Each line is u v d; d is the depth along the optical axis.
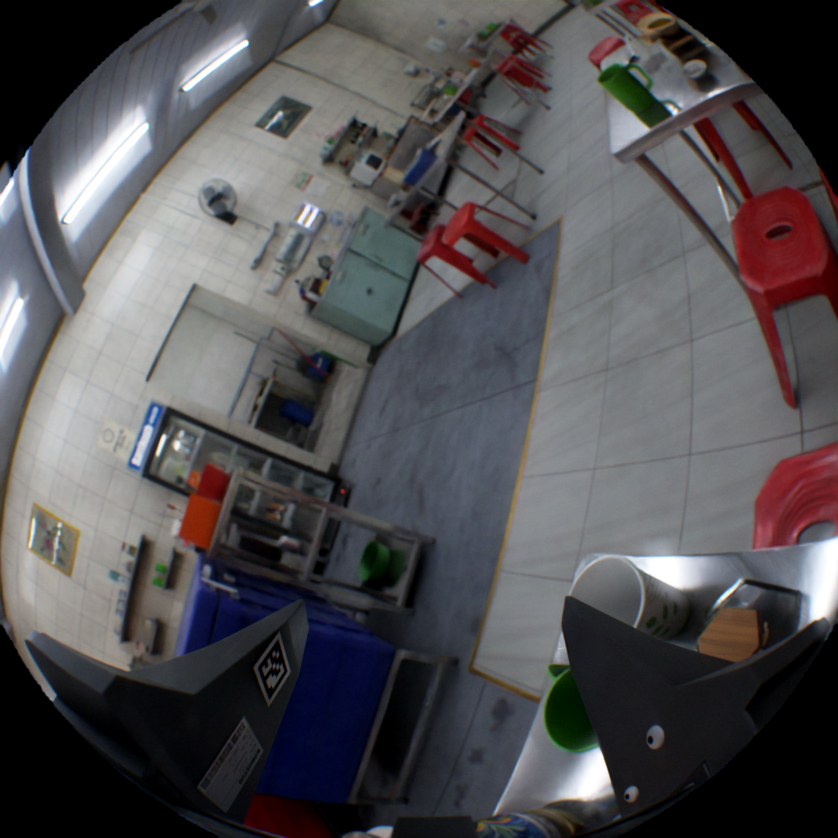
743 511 0.904
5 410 2.438
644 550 1.159
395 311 4.464
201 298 6.270
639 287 1.601
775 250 0.605
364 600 2.010
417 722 1.670
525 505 1.747
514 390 2.162
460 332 3.041
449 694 1.599
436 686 1.695
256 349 6.975
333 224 4.546
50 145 1.413
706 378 1.176
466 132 3.608
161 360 6.231
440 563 2.113
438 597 2.000
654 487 1.223
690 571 0.341
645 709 0.063
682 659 0.065
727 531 0.927
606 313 1.741
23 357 2.598
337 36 5.520
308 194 4.739
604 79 0.673
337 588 3.162
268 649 0.087
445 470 2.458
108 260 3.529
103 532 3.146
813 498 0.426
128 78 1.861
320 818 1.410
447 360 3.048
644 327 1.508
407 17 5.252
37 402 2.979
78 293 3.167
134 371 3.557
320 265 4.428
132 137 2.710
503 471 1.978
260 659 0.083
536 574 1.523
